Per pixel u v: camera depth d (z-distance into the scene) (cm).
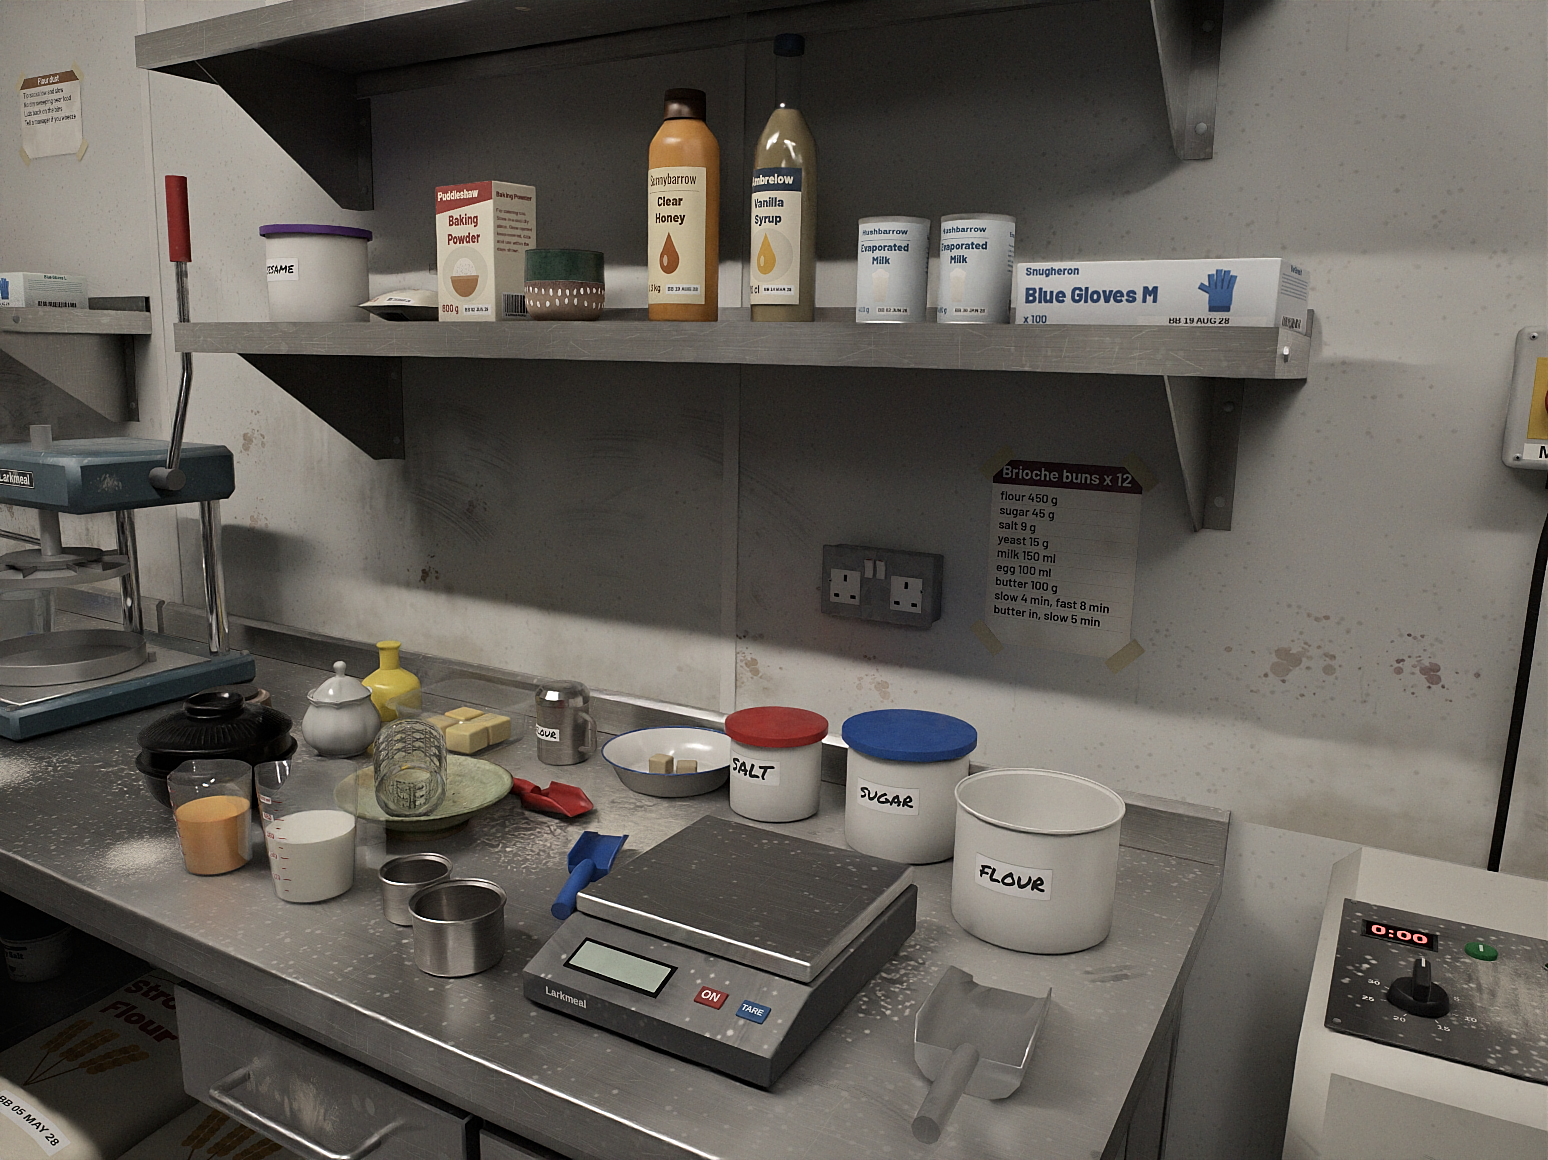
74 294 199.8
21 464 163.6
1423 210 107.4
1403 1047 78.1
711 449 151.0
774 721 137.3
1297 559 117.9
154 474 166.9
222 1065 110.2
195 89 190.5
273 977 99.2
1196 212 117.4
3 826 127.2
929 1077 85.9
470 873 119.5
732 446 149.0
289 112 162.4
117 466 163.2
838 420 141.3
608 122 150.9
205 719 131.3
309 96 164.9
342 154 171.2
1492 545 108.9
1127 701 129.0
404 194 170.6
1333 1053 79.4
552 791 138.6
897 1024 93.9
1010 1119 82.1
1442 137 105.7
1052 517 129.8
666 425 153.9
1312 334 113.9
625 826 132.6
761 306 122.3
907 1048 90.6
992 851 105.6
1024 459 130.5
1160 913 113.9
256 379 193.8
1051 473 129.1
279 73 160.1
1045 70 122.5
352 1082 100.1
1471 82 103.8
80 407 221.3
